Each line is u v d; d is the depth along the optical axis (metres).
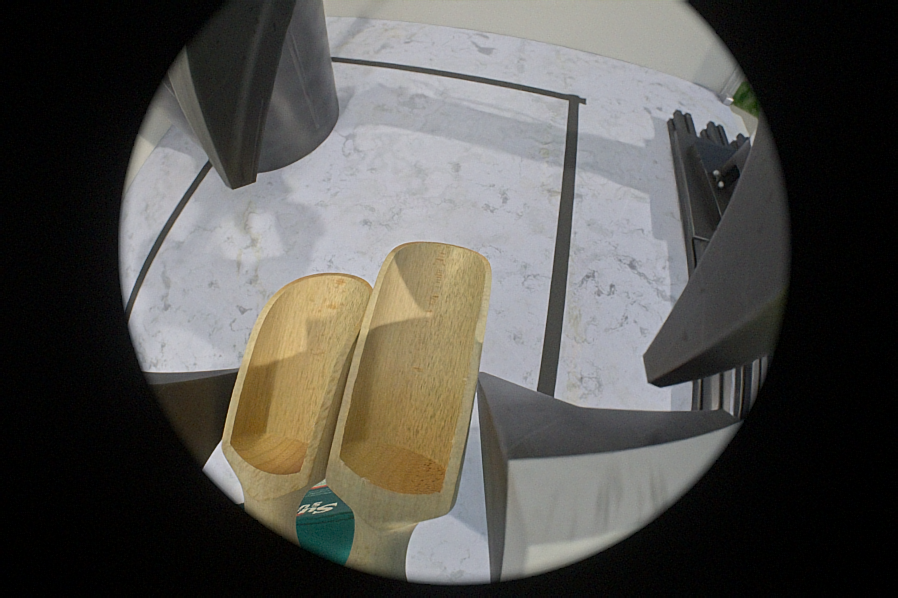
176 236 0.346
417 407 0.090
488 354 0.293
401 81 0.482
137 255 0.332
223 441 0.067
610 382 0.281
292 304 0.094
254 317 0.304
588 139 0.428
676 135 0.392
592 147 0.421
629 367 0.287
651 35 0.472
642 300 0.319
